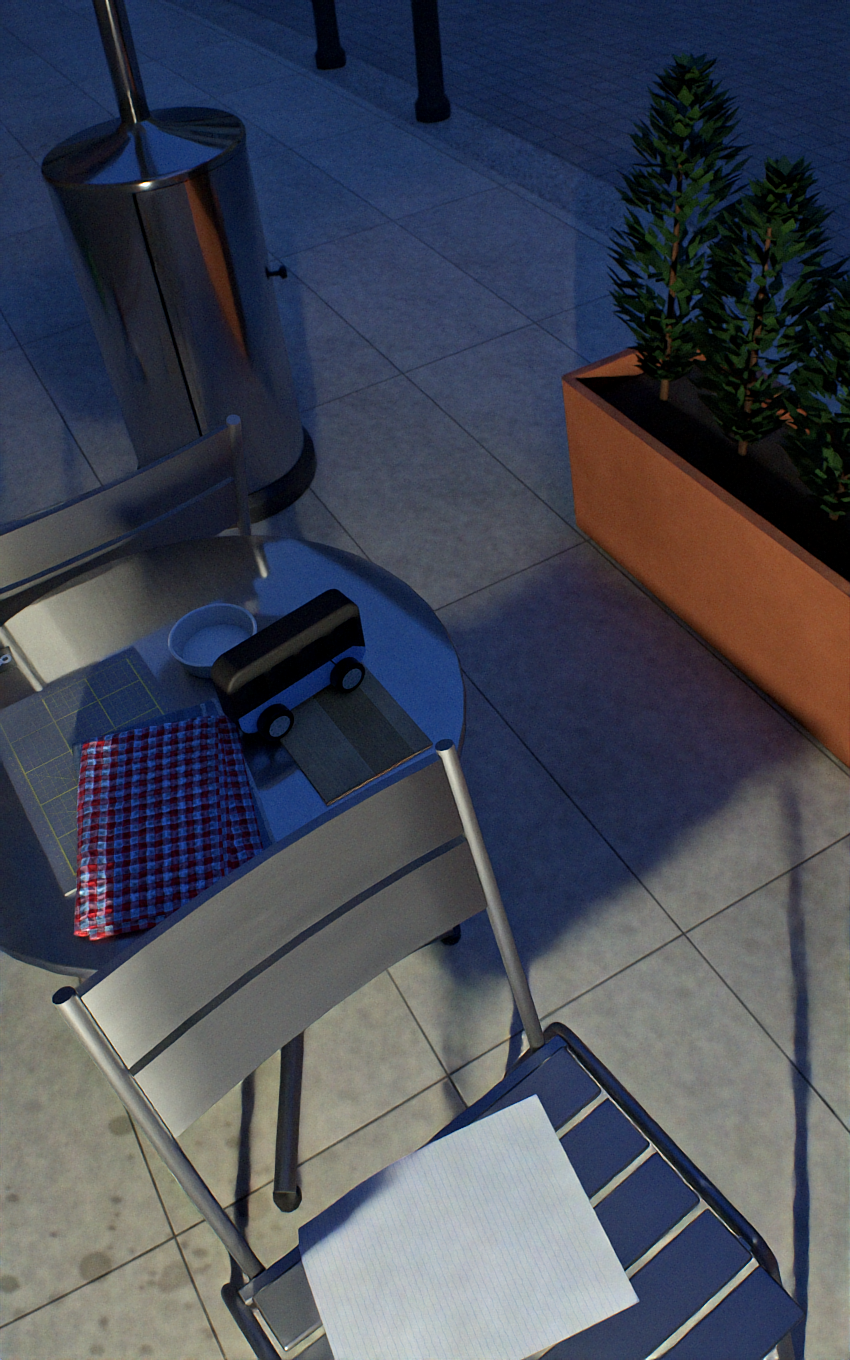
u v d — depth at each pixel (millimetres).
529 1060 1118
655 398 2152
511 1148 1046
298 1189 1455
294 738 1064
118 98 1984
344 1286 972
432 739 1052
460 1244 989
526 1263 973
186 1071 870
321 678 1081
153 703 1117
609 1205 1002
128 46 1916
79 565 1299
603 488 2202
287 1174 1445
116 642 1192
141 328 2157
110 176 1946
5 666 1181
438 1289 964
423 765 903
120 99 1983
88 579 1273
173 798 1006
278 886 867
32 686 1155
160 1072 853
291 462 2534
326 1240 1003
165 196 1965
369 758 1037
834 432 1813
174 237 2024
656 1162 1025
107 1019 804
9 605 1286
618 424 2023
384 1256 988
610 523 2249
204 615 1181
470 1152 1047
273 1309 963
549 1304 946
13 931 943
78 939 932
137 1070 839
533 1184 1021
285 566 1258
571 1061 1101
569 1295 950
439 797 923
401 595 1204
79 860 966
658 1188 1008
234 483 1386
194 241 2046
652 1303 939
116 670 1156
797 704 1929
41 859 995
